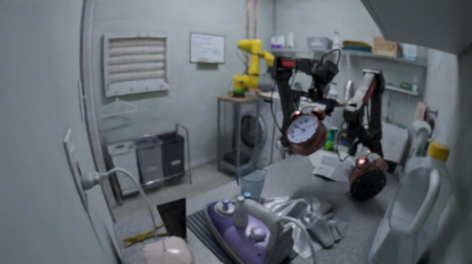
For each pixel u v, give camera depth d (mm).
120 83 1677
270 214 298
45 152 110
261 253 294
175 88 2093
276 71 887
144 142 2023
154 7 1638
